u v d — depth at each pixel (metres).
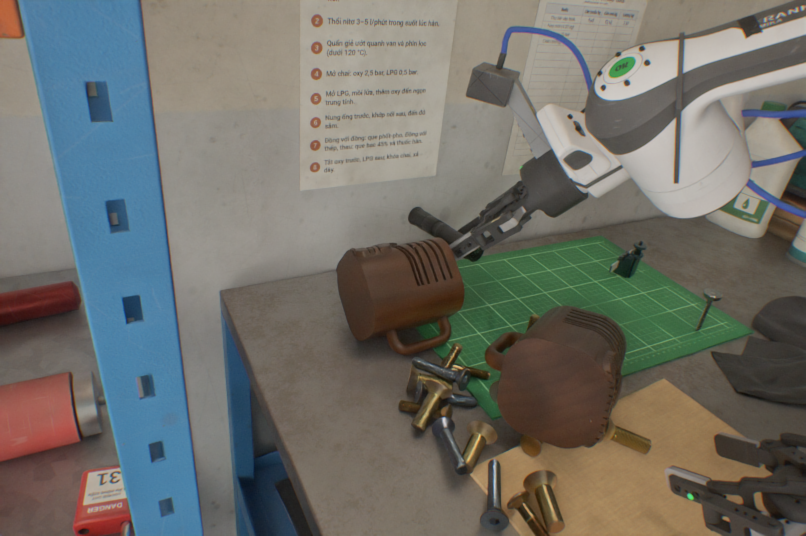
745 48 0.420
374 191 0.813
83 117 0.223
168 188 0.677
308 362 0.642
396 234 0.871
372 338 0.674
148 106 0.231
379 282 0.626
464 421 0.587
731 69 0.421
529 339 0.521
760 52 0.411
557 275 0.869
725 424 0.617
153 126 0.237
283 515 0.881
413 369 0.606
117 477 0.406
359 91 0.724
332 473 0.514
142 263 0.263
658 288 0.867
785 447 0.472
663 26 0.908
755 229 1.068
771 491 0.421
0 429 0.404
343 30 0.676
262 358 0.639
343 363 0.647
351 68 0.704
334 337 0.686
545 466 0.541
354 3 0.666
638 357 0.709
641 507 0.511
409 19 0.707
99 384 0.510
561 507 0.502
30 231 0.630
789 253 1.015
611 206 1.075
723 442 0.514
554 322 0.560
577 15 0.819
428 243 0.676
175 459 0.332
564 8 0.803
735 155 0.499
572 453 0.559
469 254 0.711
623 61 0.478
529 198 0.647
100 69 0.217
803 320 0.804
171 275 0.274
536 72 0.836
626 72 0.468
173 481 0.340
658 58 0.458
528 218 0.677
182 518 0.360
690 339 0.755
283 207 0.760
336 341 0.680
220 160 0.689
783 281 0.936
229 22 0.617
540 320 0.582
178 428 0.322
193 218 0.710
